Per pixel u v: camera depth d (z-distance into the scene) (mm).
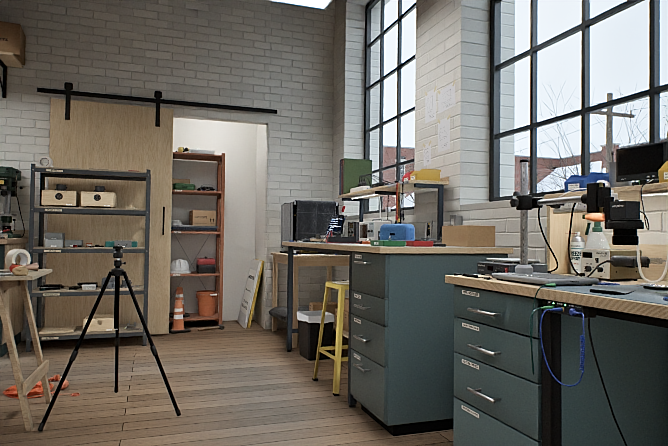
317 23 5527
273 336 4914
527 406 1611
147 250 4455
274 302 5192
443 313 2559
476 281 1832
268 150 5329
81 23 4797
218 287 5723
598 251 1861
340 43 5397
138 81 4943
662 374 1728
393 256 2480
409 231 2742
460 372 1964
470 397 1899
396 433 2487
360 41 5301
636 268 1853
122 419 2668
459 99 3242
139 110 4873
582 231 2223
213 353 4178
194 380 3396
